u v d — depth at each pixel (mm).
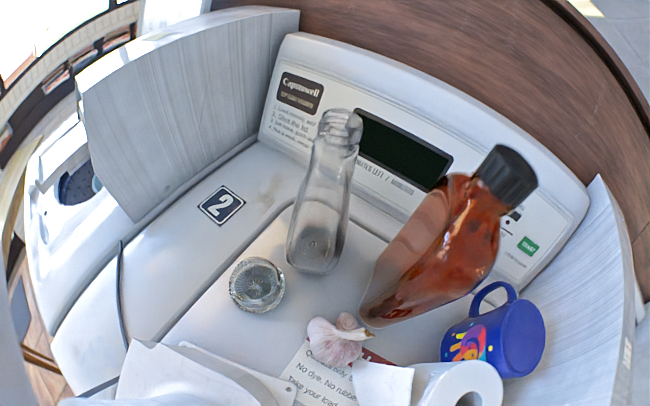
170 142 253
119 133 182
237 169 342
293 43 293
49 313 125
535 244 225
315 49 282
